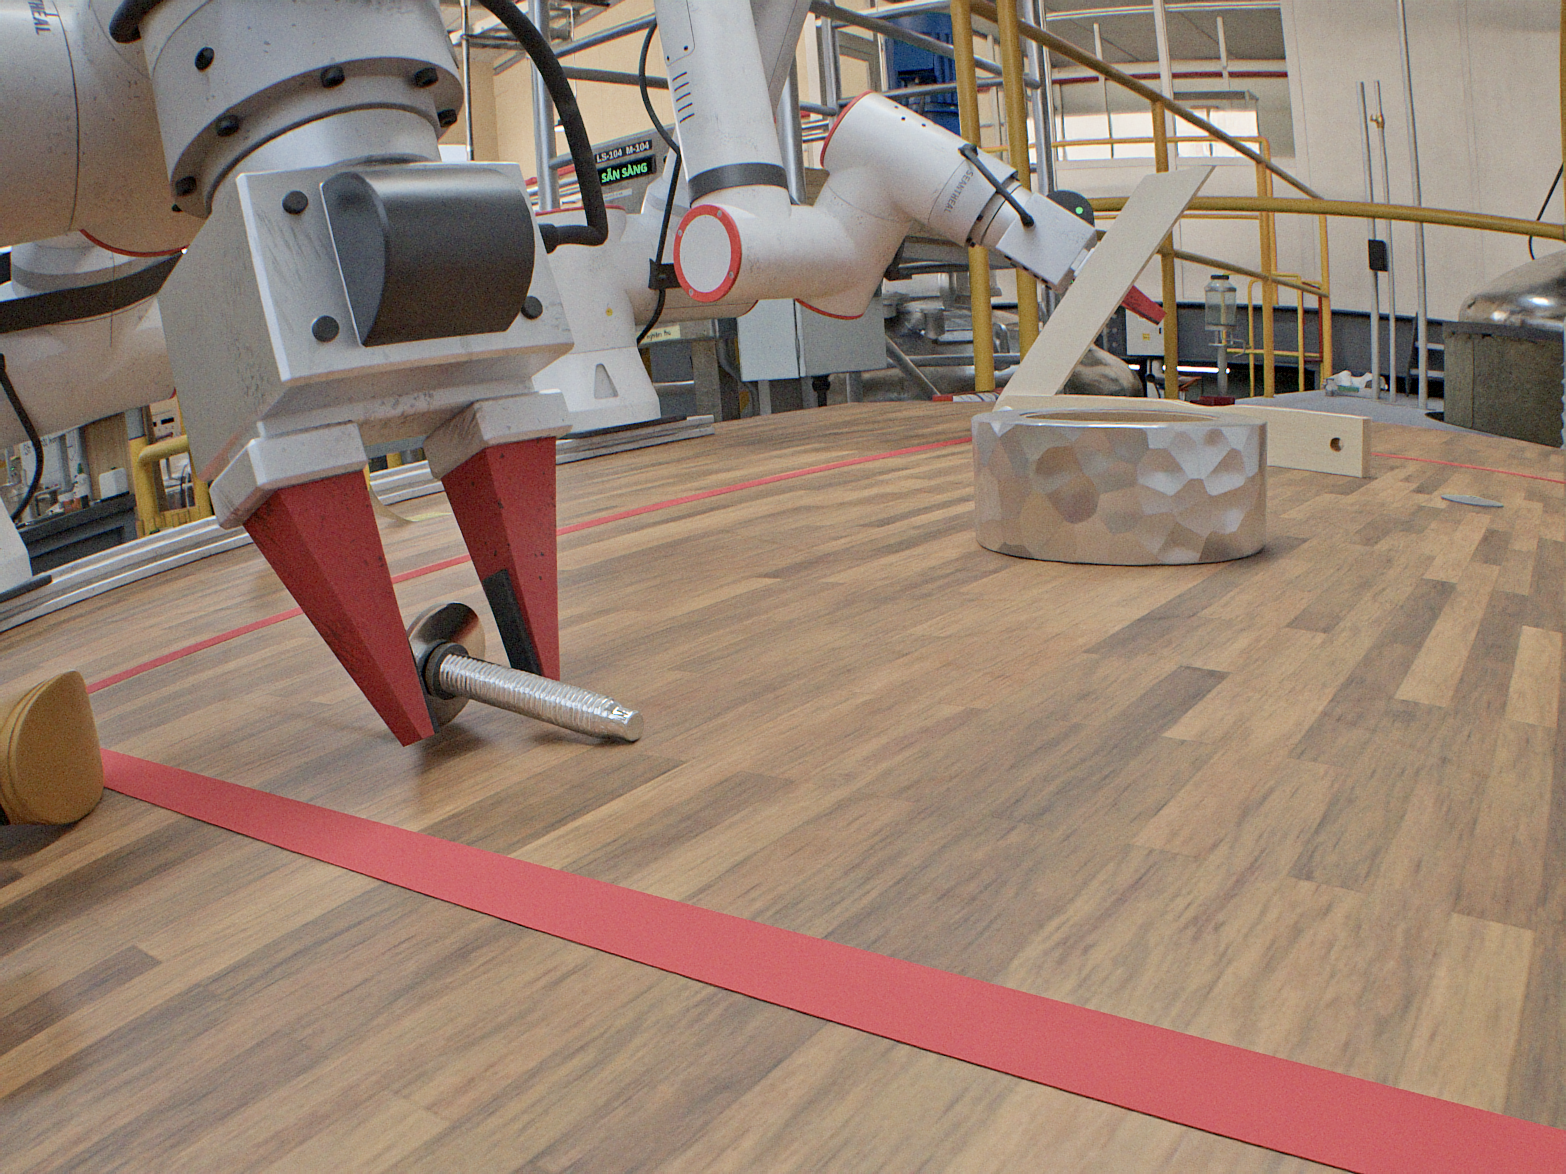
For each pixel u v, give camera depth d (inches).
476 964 6.68
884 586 15.14
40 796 9.06
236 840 8.81
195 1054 5.95
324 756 10.55
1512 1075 5.01
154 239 12.21
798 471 28.87
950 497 22.72
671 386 89.68
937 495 23.09
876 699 10.66
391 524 27.90
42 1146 5.19
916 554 17.12
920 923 6.77
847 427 42.61
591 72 85.83
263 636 16.47
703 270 31.55
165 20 7.35
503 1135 5.22
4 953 7.29
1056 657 11.61
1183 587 14.37
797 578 16.01
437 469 10.60
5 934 7.58
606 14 534.94
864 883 7.28
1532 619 12.90
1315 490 23.14
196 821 9.32
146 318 23.31
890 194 31.47
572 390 38.54
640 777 9.25
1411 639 11.94
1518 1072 5.03
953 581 15.19
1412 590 14.20
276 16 7.28
